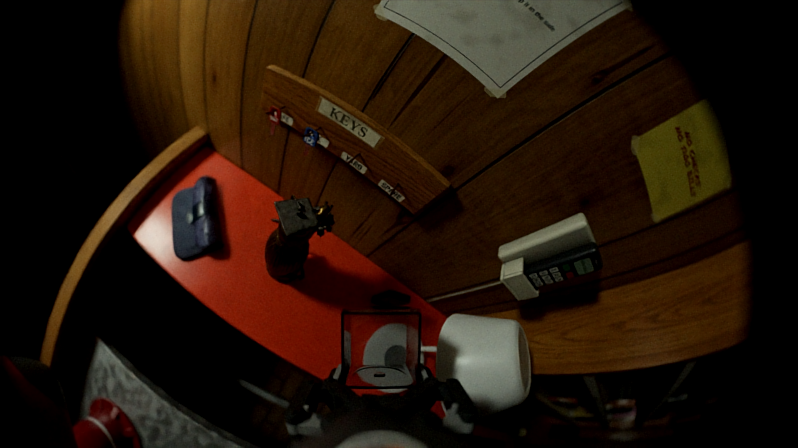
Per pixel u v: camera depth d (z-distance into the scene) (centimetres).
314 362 46.8
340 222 51.8
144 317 54.0
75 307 17.3
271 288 46.4
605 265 23.8
